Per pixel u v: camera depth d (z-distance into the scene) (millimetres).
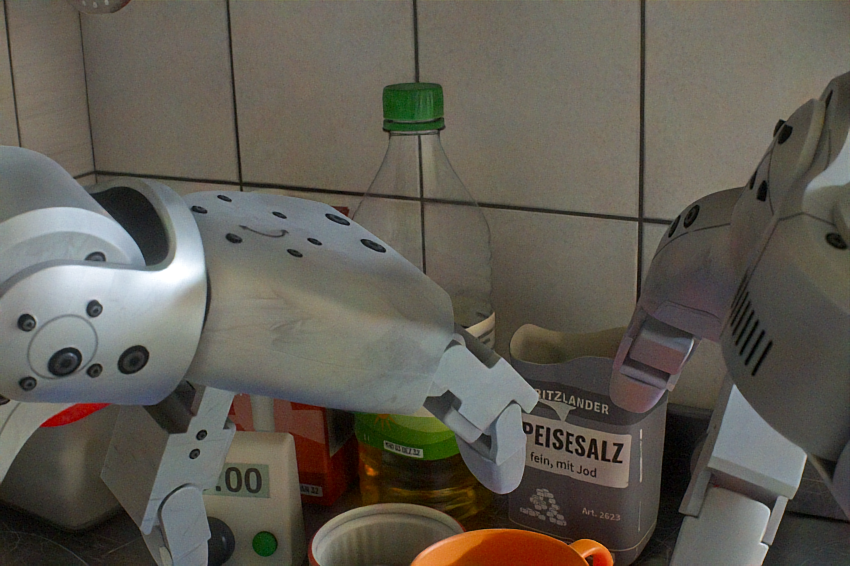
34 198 231
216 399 298
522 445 366
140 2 832
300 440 704
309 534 681
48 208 228
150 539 323
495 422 348
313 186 804
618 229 702
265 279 272
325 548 597
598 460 608
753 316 222
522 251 739
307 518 701
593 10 666
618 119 680
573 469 619
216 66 815
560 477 627
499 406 344
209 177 849
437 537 613
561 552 479
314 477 710
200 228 277
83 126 890
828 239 207
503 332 764
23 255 225
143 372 252
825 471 221
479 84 718
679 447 704
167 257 253
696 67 647
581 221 712
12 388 233
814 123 248
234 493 615
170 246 255
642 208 691
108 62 865
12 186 234
